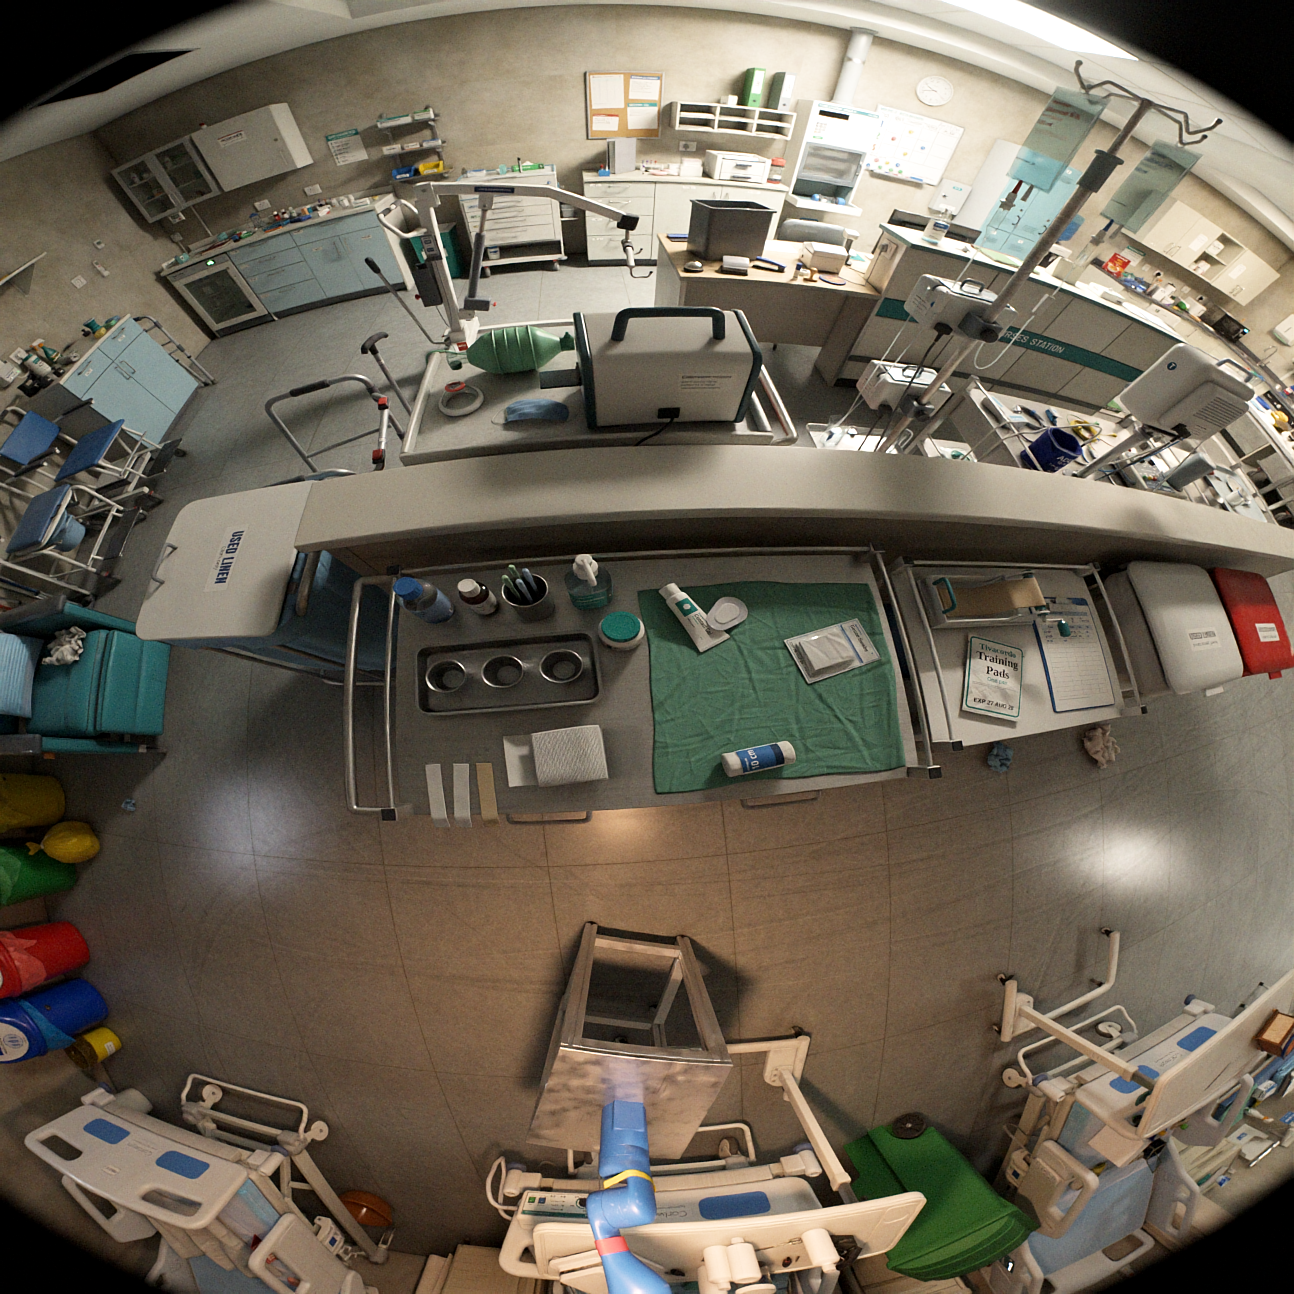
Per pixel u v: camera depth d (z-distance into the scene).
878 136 1.235
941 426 2.037
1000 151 1.049
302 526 0.660
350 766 0.620
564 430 0.802
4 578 1.189
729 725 0.678
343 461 1.889
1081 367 1.562
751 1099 1.121
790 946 1.342
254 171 1.058
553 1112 0.571
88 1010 0.931
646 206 1.902
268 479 1.868
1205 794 1.463
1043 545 0.865
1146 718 1.584
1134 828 1.432
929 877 1.409
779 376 2.094
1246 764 1.501
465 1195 0.863
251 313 2.231
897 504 0.687
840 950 1.332
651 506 0.671
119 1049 0.955
